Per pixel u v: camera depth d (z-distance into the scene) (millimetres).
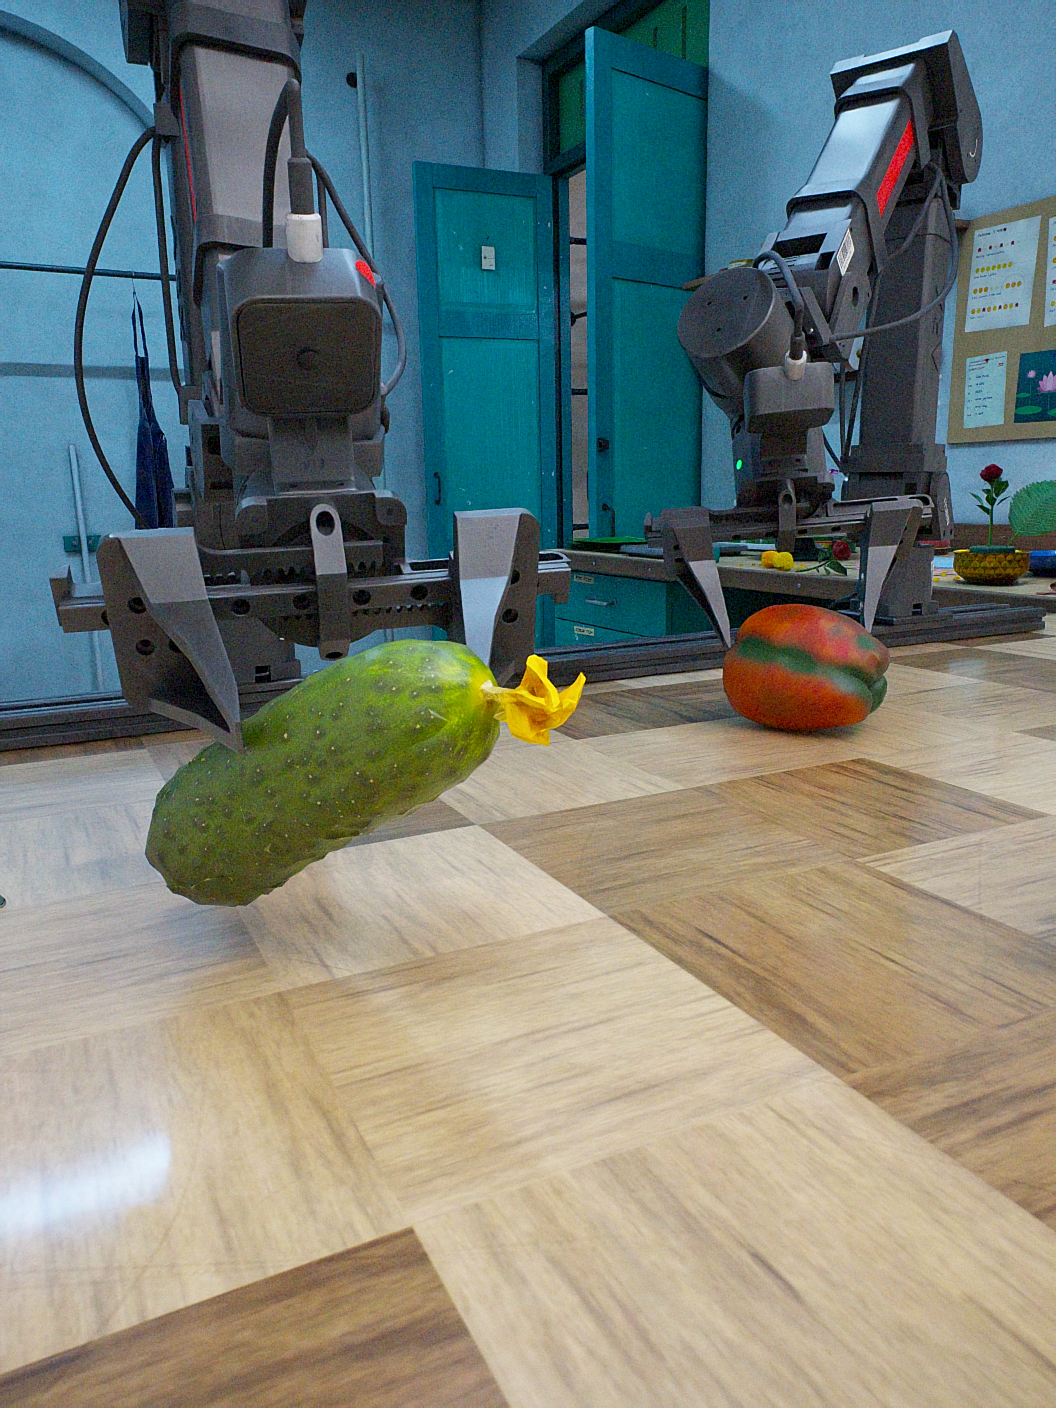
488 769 541
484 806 479
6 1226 213
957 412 2514
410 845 429
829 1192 217
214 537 614
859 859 403
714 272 3270
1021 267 2327
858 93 758
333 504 351
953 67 759
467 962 323
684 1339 181
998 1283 193
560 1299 190
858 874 388
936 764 532
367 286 328
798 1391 171
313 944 338
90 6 3813
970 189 2432
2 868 415
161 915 365
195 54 469
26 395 4066
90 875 404
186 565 315
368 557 355
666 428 3326
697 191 3264
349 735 266
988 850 410
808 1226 207
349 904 370
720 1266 197
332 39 4201
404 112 4377
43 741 608
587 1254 201
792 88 2895
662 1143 233
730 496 3320
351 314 326
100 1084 262
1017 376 2363
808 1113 243
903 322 676
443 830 447
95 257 556
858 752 558
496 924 350
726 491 3335
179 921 359
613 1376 174
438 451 4288
